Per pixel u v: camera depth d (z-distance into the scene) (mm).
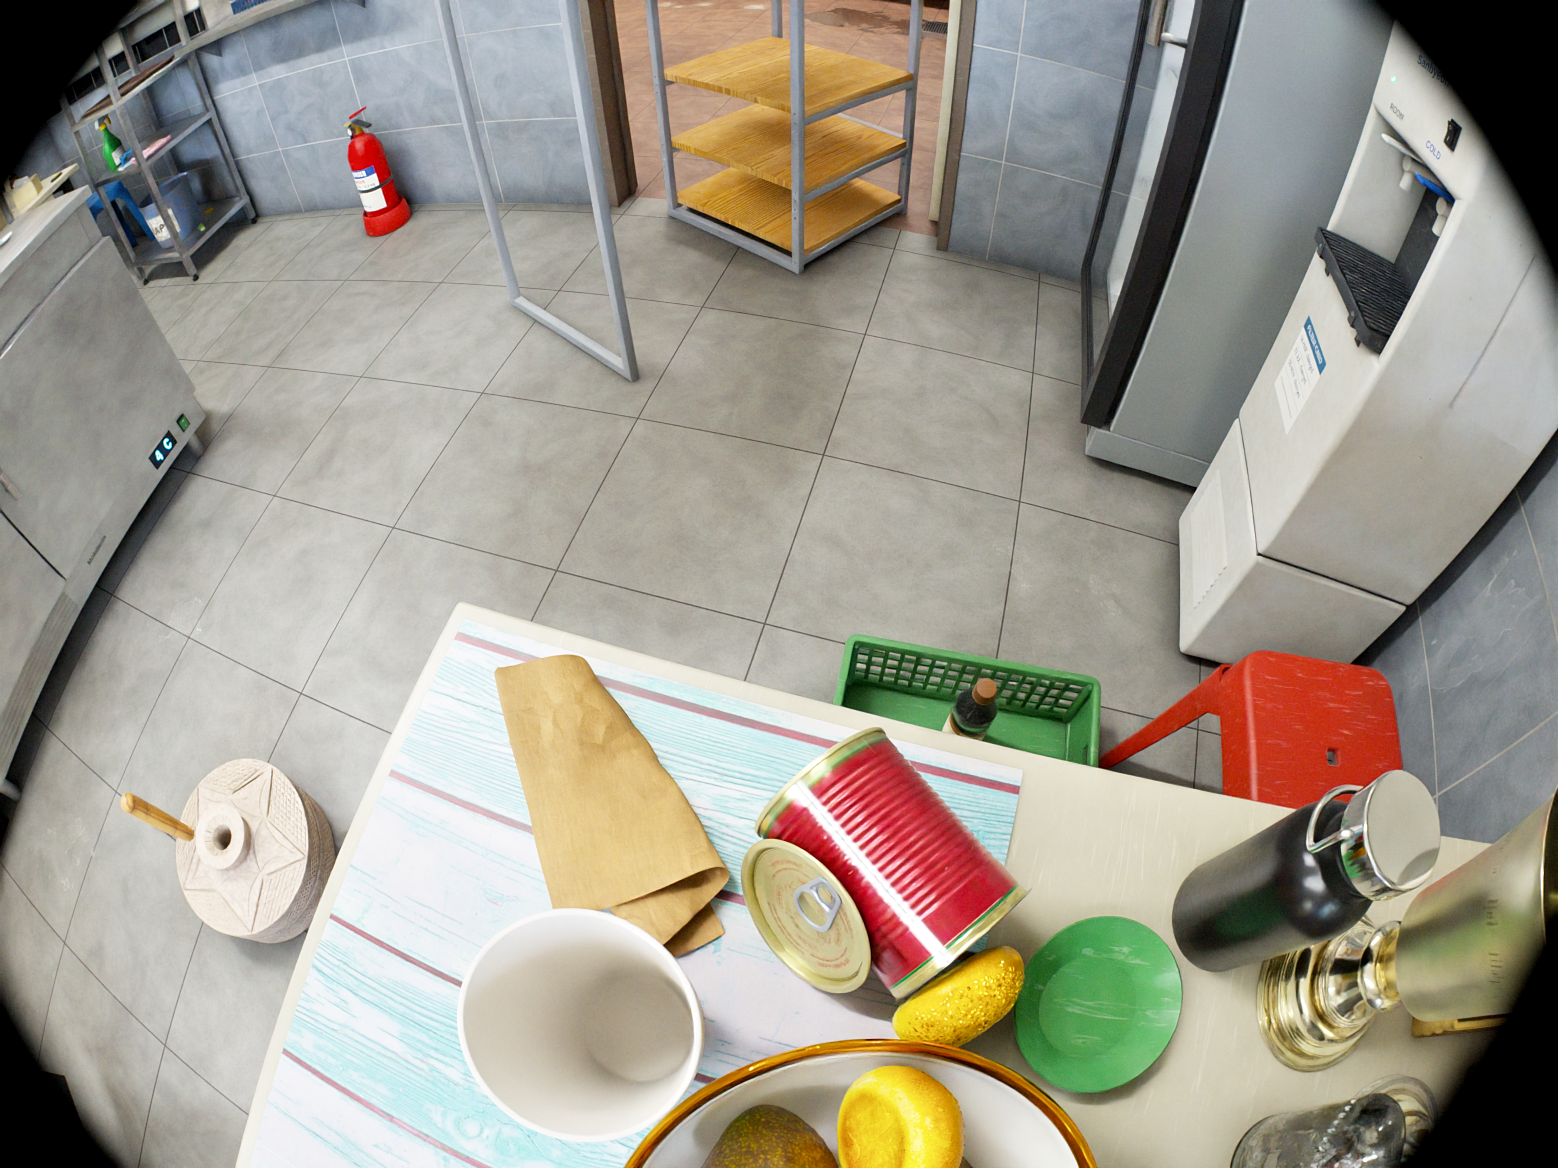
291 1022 364
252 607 1411
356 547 1480
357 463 1607
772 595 1389
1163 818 426
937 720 1246
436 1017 374
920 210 2069
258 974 1014
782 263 1899
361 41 1680
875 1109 276
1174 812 427
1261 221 929
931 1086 267
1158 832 421
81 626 1401
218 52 1681
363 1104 339
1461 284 514
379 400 1715
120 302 1181
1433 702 863
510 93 1820
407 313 1902
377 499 1546
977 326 1771
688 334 1771
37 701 1286
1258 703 764
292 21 1598
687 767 457
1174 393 1292
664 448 1580
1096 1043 353
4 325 892
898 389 1654
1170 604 1352
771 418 1615
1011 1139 303
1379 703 749
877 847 345
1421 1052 303
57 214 896
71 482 1186
